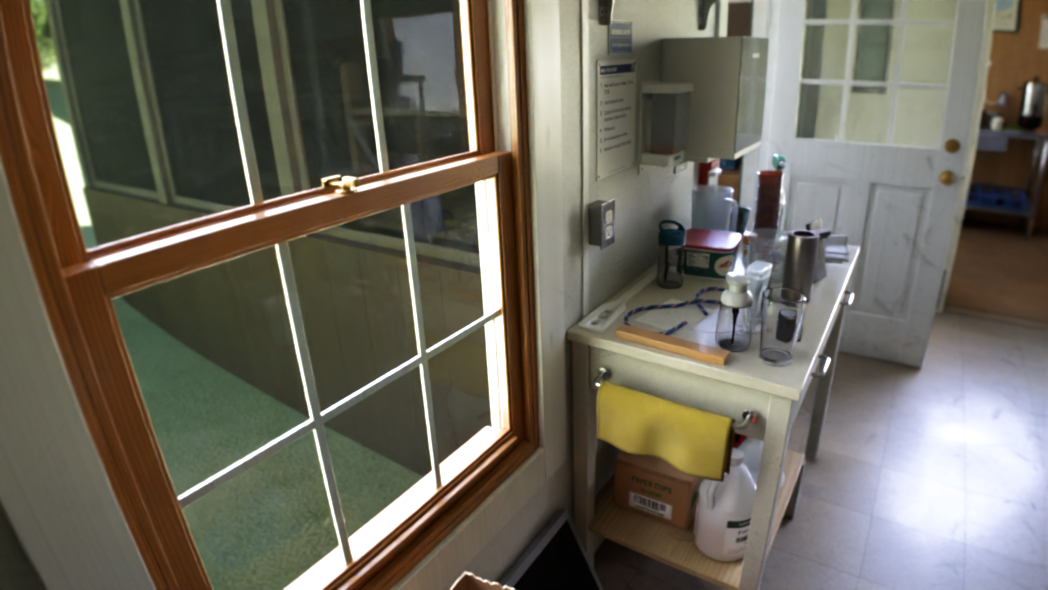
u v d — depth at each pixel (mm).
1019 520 1793
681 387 1319
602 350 1413
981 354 2854
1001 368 2711
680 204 1958
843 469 2138
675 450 1284
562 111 1247
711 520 1452
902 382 2668
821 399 2110
